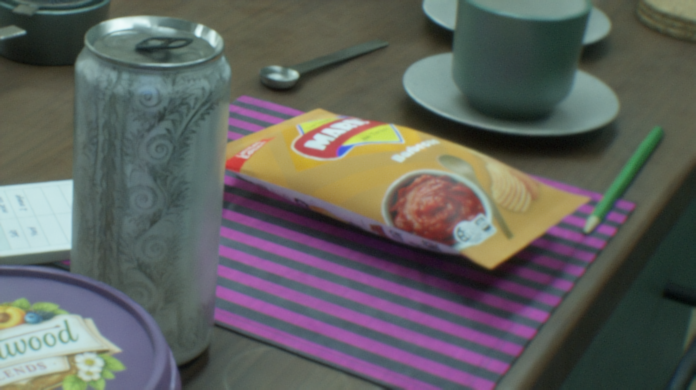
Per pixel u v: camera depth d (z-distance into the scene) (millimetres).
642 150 874
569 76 895
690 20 1074
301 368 651
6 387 434
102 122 591
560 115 923
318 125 791
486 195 724
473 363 658
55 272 493
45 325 467
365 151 755
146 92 579
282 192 763
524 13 943
